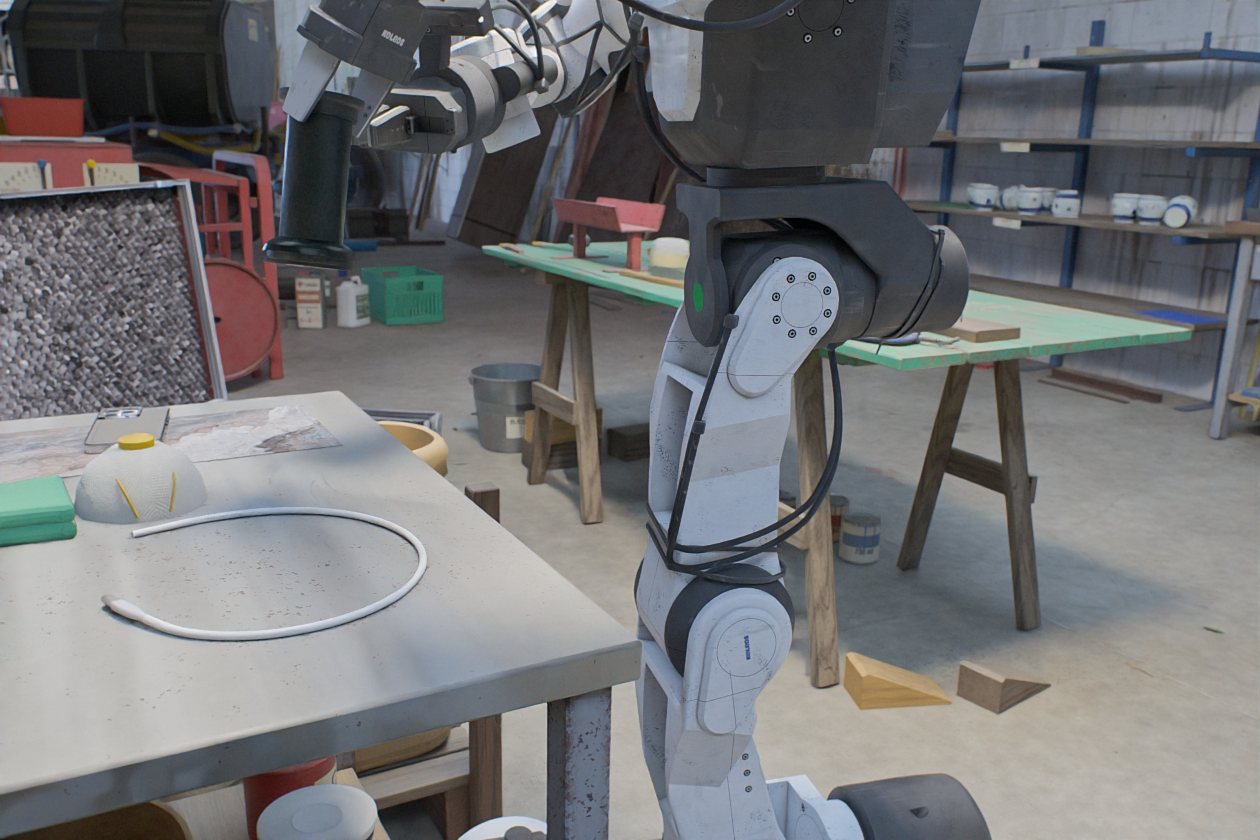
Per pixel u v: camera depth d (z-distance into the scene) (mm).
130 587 791
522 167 9847
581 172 8643
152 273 2991
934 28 987
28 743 590
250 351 4682
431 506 976
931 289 1096
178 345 3100
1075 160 5431
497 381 3815
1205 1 4808
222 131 8367
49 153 4237
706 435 1050
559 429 3697
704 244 1060
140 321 2905
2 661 678
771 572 1140
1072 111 5470
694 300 1106
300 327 6250
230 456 1106
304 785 1290
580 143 8939
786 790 1382
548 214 11070
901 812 1297
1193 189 4948
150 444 953
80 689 647
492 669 683
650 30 1067
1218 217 4859
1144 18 5072
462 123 1037
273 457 1110
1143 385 5282
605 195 8423
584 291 3200
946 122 6155
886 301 1090
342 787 1228
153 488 926
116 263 2818
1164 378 5176
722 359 1031
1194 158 4928
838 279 1060
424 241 10940
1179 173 5000
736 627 1087
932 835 1287
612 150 8518
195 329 3193
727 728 1114
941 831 1292
